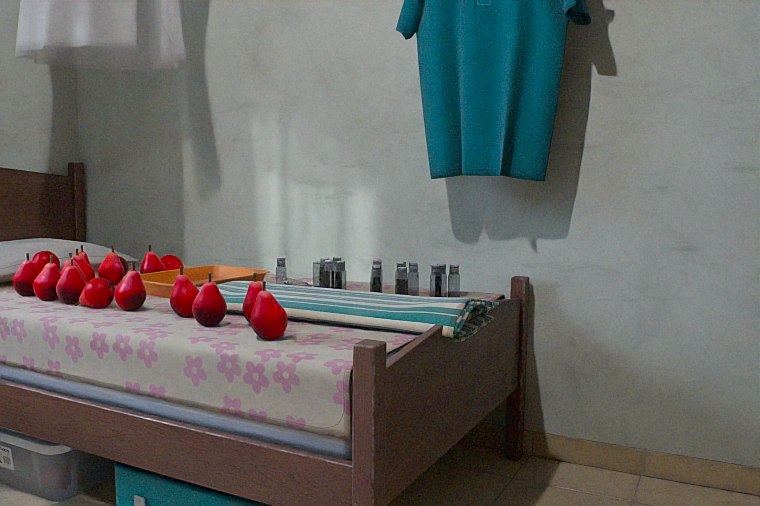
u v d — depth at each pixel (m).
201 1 2.618
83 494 1.867
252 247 2.605
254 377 1.394
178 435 1.479
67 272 1.879
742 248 1.855
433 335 1.498
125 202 2.888
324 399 1.324
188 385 1.483
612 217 2.006
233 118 2.594
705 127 1.871
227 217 2.647
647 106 1.935
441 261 2.262
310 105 2.437
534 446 2.165
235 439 1.408
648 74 1.926
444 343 1.557
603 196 2.012
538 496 1.895
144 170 2.823
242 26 2.541
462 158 2.000
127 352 1.553
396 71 2.276
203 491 1.507
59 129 2.899
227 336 1.549
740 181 1.843
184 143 2.714
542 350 2.135
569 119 2.037
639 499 1.873
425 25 2.023
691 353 1.938
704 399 1.931
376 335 1.576
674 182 1.920
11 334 1.744
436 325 1.544
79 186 2.940
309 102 2.438
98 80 2.902
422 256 2.292
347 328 1.648
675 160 1.914
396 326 1.586
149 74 2.768
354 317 1.632
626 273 2.001
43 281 1.914
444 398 1.577
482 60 1.944
